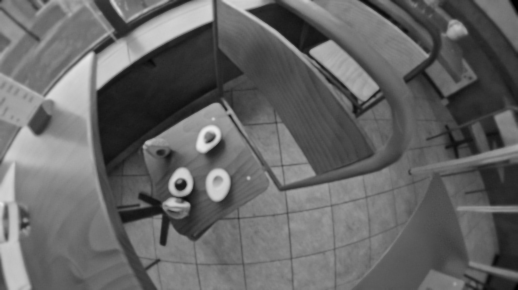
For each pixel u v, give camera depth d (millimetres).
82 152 152
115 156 809
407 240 549
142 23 421
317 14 97
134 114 681
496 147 502
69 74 204
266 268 733
